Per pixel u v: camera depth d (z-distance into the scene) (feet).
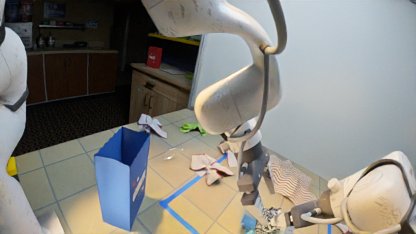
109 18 10.459
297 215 0.822
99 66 9.319
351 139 2.086
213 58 3.513
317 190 2.165
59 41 8.599
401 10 1.126
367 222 0.353
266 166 1.277
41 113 7.253
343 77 2.040
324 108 2.326
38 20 7.205
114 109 9.340
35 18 7.030
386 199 0.311
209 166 2.197
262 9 2.645
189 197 1.780
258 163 1.070
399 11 1.157
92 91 9.583
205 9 0.505
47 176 1.534
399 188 0.297
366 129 1.899
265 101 0.634
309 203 0.818
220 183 2.060
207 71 3.674
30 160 1.631
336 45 2.011
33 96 7.002
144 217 1.457
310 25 2.203
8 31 0.542
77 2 8.436
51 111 7.646
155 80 5.724
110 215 1.249
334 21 1.938
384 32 1.439
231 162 2.467
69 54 7.718
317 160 2.515
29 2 5.565
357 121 1.988
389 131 1.629
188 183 1.966
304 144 2.638
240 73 0.801
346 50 1.923
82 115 8.009
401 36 1.247
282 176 2.244
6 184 0.548
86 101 9.523
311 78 2.384
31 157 1.675
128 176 1.040
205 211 1.647
